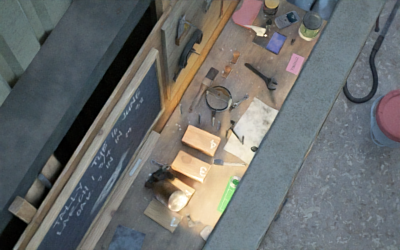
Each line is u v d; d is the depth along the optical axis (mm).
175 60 2623
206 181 3058
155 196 2920
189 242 2970
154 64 2356
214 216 3007
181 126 3142
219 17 2978
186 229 2988
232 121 3113
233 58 3234
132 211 3014
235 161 3088
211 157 3094
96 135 2184
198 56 3096
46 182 2024
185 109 3169
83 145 2107
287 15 3313
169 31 2321
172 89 2836
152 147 2802
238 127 3140
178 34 2414
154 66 2370
